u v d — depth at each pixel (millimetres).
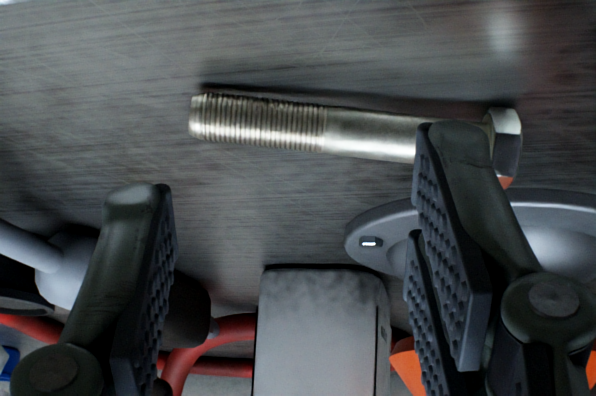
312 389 368
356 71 200
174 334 411
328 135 208
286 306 383
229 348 688
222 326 512
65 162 273
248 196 297
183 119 234
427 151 152
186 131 242
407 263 177
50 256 325
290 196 295
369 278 385
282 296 385
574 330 113
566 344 112
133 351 131
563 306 116
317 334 376
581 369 114
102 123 240
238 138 210
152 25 184
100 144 256
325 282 383
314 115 208
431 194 146
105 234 154
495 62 191
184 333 418
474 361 130
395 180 273
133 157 265
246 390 857
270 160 262
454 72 197
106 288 141
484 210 135
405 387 813
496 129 205
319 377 369
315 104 212
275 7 174
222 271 414
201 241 361
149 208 159
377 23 178
